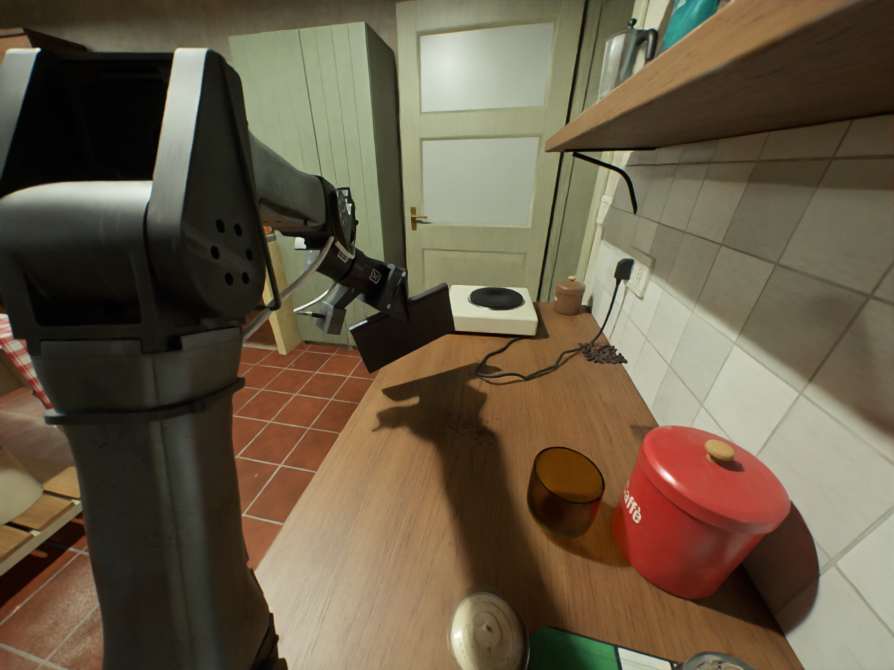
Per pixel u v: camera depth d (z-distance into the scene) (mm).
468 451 487
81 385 124
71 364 122
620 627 298
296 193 263
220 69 140
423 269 2313
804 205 310
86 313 129
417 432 524
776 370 324
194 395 139
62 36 2263
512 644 269
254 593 183
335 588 329
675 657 280
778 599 300
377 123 1763
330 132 1775
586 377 657
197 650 146
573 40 1546
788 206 327
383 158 1895
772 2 113
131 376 124
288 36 1604
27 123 127
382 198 1937
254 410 1895
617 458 472
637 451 484
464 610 293
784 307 321
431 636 294
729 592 322
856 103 214
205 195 129
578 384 636
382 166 1891
